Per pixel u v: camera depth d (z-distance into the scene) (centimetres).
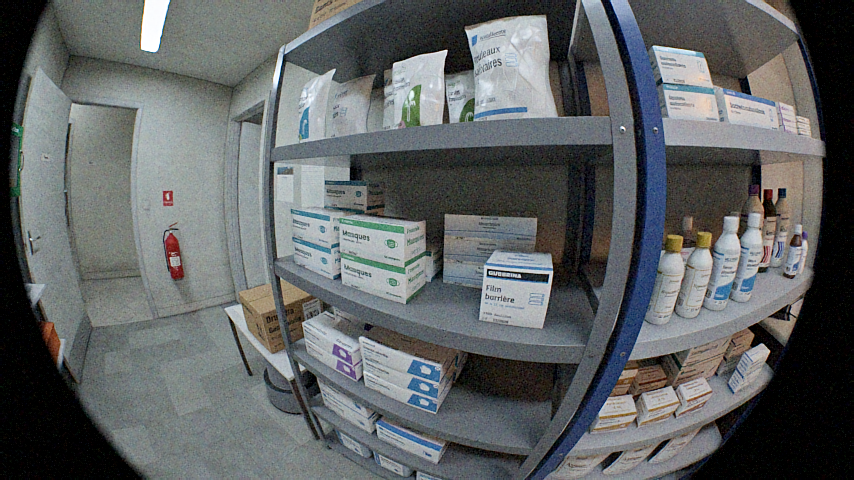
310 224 60.1
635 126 25.8
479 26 43.9
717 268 16.2
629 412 18.6
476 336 33.5
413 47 66.8
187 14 76.1
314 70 78.8
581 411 22.0
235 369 97.3
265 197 63.7
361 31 57.0
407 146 40.7
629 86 25.8
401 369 45.8
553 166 68.1
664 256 24.6
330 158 54.8
